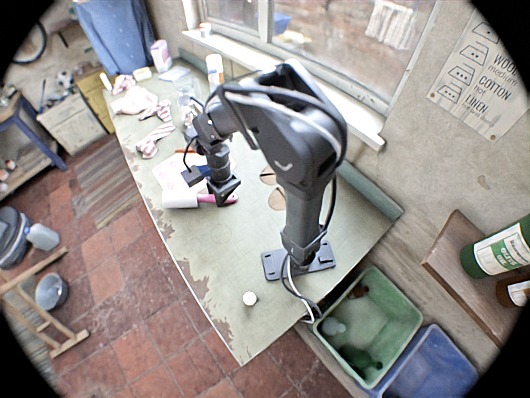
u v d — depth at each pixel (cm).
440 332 58.0
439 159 38.4
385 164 52.0
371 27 127.9
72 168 191.6
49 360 95.6
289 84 22.4
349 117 52.6
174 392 95.4
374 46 157.6
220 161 45.9
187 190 58.3
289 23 214.0
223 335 43.0
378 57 161.2
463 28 22.1
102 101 186.7
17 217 130.8
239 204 61.6
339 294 81.9
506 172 27.2
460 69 26.1
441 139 35.9
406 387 66.1
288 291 48.3
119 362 102.2
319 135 19.8
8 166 159.5
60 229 152.2
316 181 23.6
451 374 57.5
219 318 45.0
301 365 105.0
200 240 55.6
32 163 166.4
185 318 120.0
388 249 68.3
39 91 157.3
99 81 170.5
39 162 172.5
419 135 39.7
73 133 183.8
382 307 83.6
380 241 70.0
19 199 170.7
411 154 43.9
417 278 61.9
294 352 109.3
